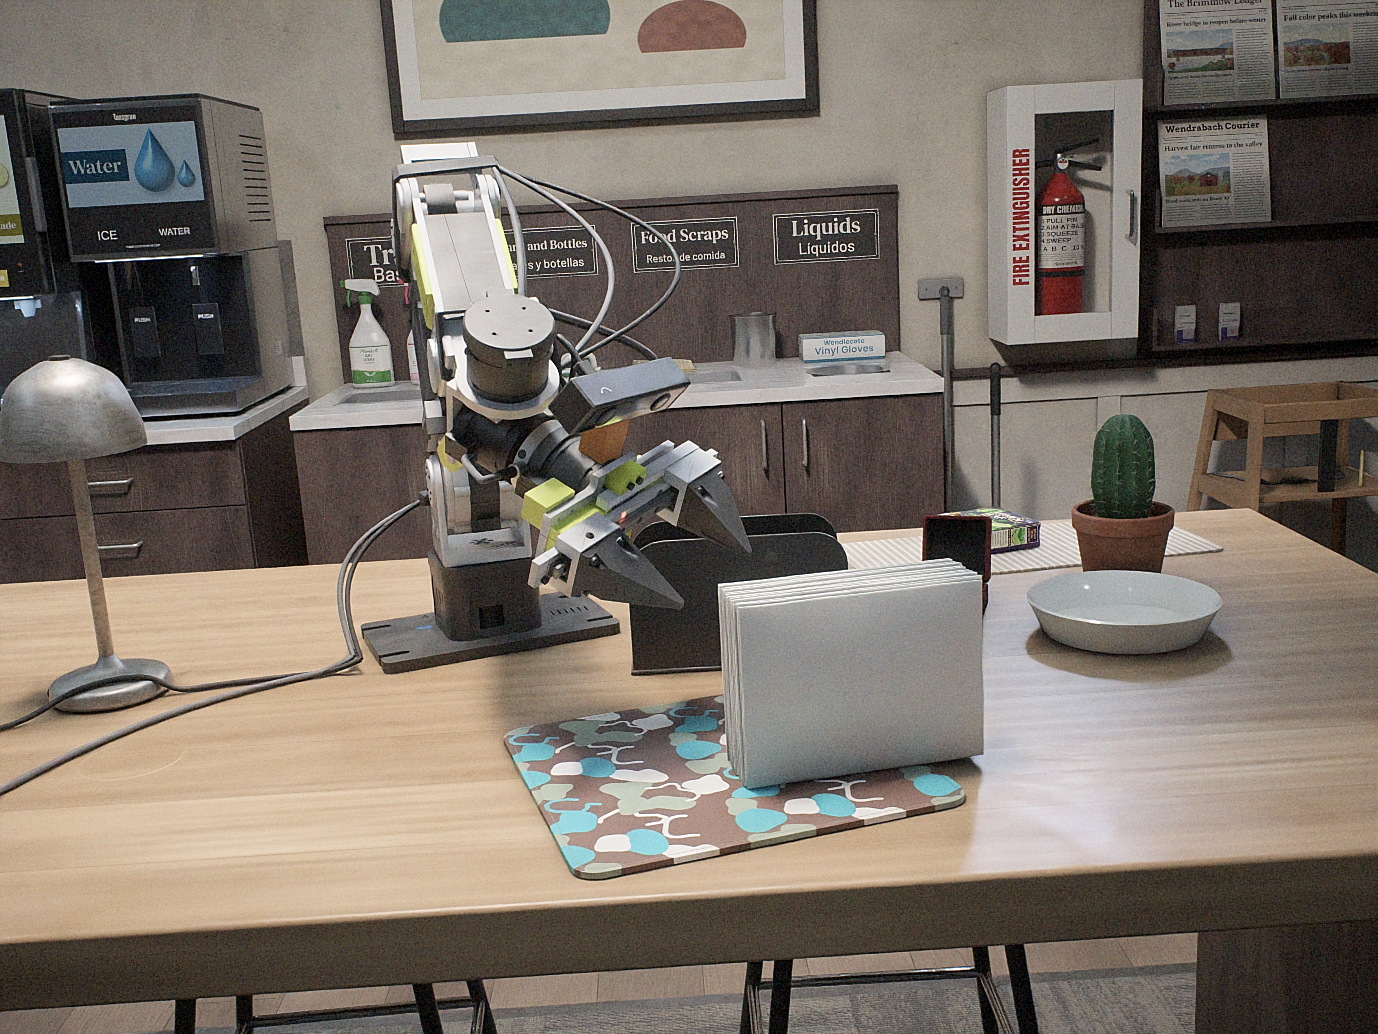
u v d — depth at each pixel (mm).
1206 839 784
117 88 3538
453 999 1877
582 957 761
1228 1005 1572
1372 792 830
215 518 3116
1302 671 1035
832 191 3612
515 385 932
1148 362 3747
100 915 769
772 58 3542
